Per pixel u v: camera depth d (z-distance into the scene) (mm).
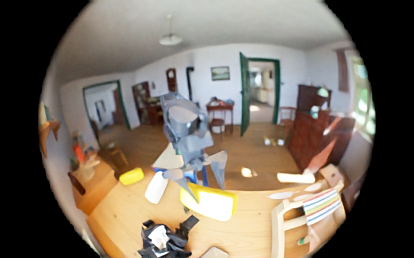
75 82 905
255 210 279
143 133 2929
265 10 606
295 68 1819
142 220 237
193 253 136
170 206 333
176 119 180
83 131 1393
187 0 550
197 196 188
